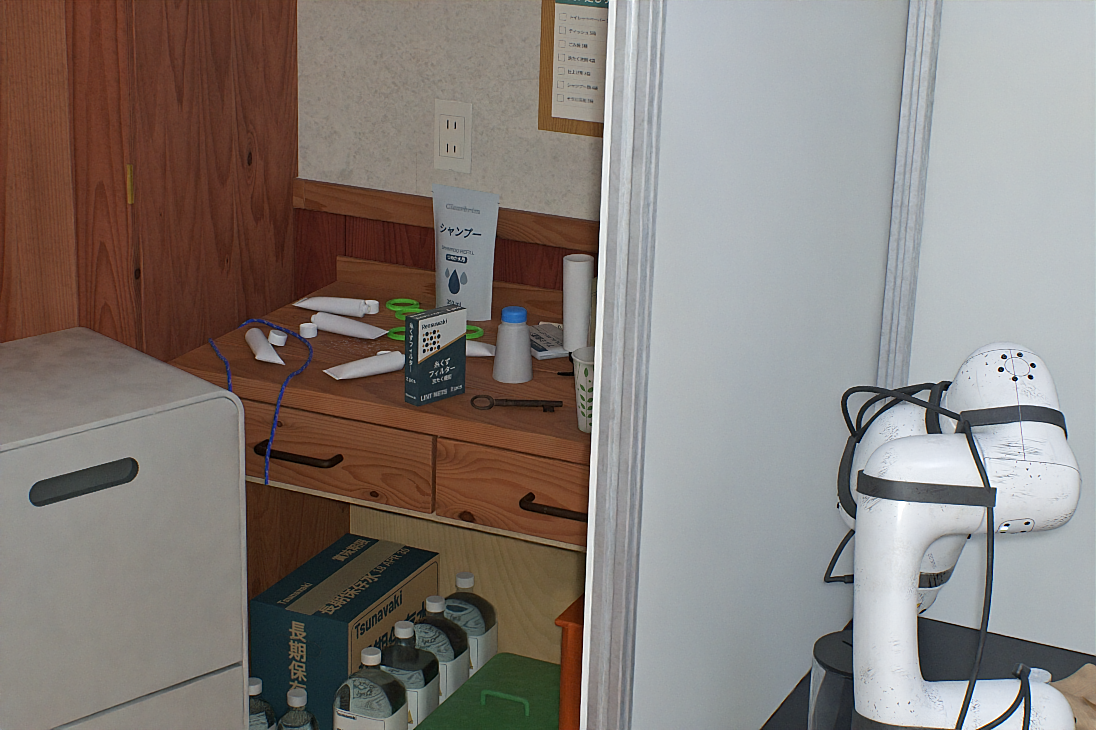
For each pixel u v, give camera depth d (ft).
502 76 11.102
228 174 11.145
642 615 5.994
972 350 7.771
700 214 5.877
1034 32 7.345
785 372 6.833
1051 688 5.430
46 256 10.698
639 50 5.107
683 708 6.464
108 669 9.398
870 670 5.320
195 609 9.665
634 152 5.189
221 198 11.119
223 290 11.284
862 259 7.429
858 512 5.377
